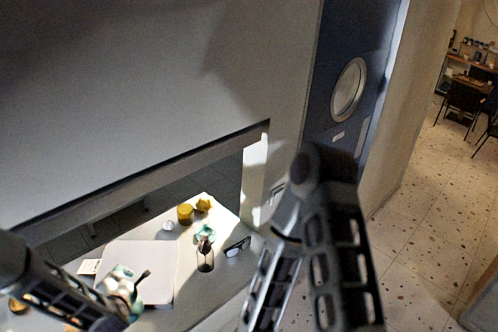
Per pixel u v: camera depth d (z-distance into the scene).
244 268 1.263
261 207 1.359
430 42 2.179
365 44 1.500
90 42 0.570
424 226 2.967
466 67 6.000
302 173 0.580
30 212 0.619
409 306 2.213
